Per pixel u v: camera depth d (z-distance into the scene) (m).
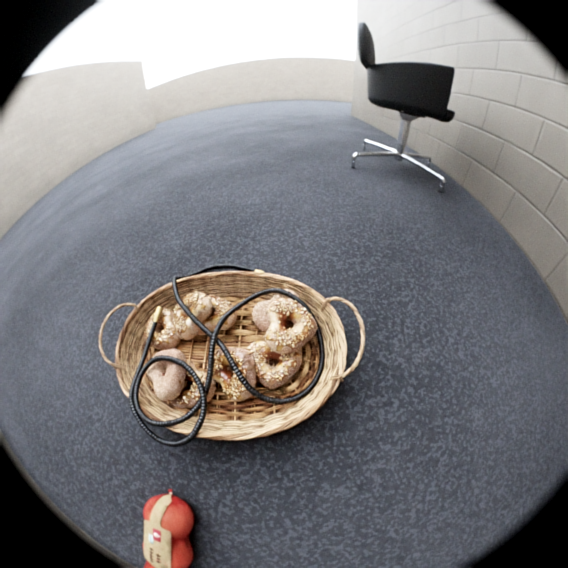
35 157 2.044
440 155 1.150
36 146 1.927
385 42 1.309
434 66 0.440
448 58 0.643
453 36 0.473
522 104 0.341
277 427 0.234
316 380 0.317
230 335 0.385
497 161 0.646
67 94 2.100
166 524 0.107
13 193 1.657
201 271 0.507
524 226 0.561
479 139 0.726
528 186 0.490
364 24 0.444
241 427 0.253
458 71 0.631
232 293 0.443
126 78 4.214
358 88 2.717
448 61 0.660
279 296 0.386
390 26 1.047
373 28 1.400
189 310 0.337
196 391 0.278
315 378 0.319
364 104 2.599
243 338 0.385
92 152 4.283
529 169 0.457
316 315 0.394
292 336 0.313
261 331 0.395
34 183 2.310
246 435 0.226
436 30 0.563
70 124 2.844
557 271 0.389
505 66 0.300
